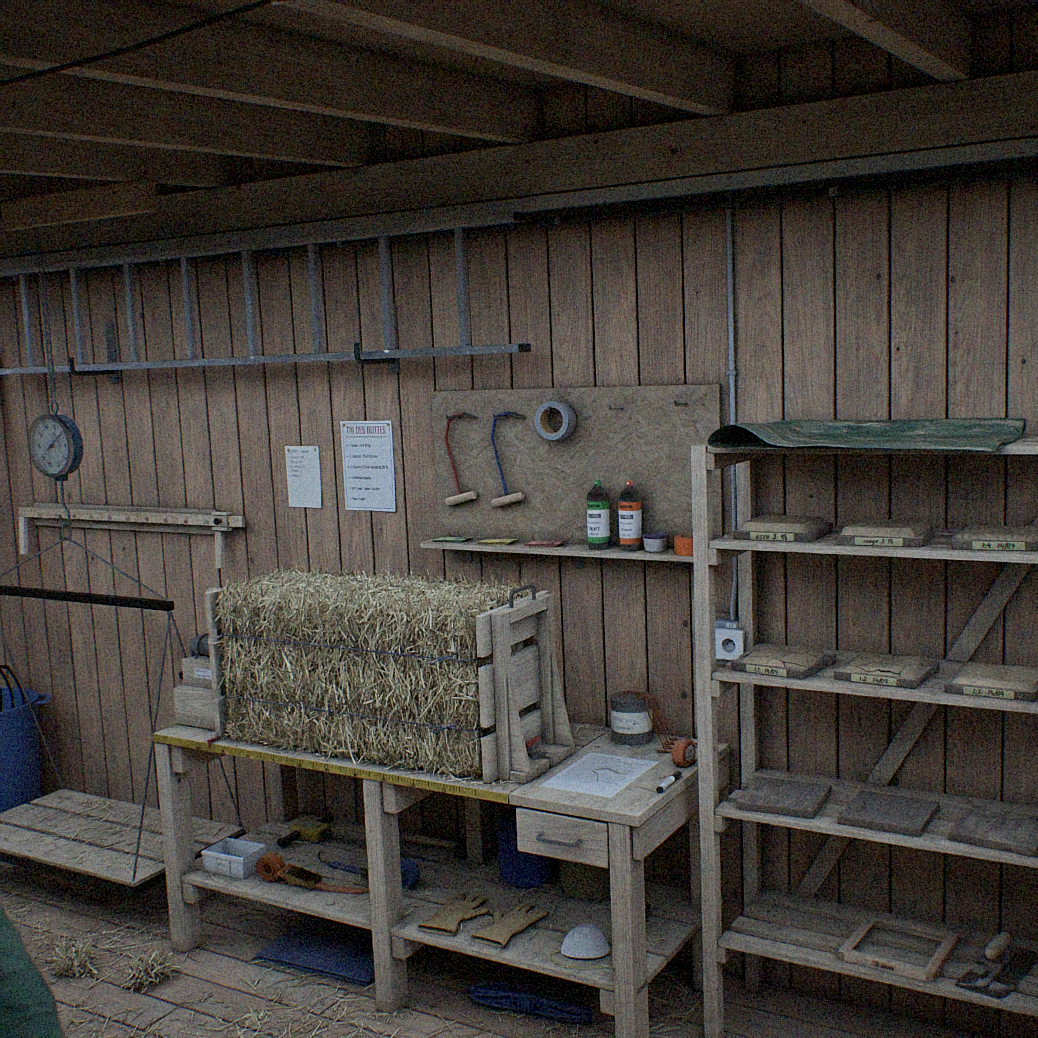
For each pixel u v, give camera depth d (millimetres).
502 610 3258
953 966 3045
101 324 4612
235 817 4616
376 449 4033
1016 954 3089
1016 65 2911
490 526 3828
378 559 4096
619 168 3412
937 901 3291
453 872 3839
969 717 3180
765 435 2933
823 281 3214
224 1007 3581
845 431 3089
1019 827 2923
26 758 4870
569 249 3576
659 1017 3428
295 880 3760
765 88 3220
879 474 3210
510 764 3273
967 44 2901
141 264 4417
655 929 3399
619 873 3048
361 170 3856
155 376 4506
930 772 3252
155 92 3107
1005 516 3084
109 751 4932
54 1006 1071
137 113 3059
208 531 4454
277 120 3494
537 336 3671
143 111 3076
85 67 2193
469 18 2166
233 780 4594
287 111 3528
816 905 3405
